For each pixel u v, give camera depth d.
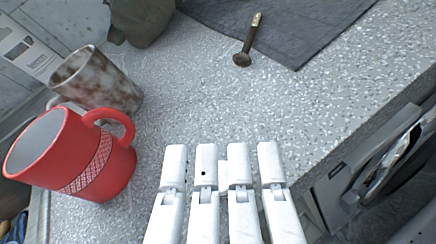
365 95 0.198
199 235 0.100
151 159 0.267
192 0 0.473
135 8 0.380
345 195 0.519
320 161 0.184
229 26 0.351
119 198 0.254
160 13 0.396
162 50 0.413
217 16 0.387
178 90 0.322
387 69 0.203
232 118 0.249
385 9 0.243
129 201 0.245
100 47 0.568
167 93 0.329
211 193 0.122
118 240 0.223
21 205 0.600
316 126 0.201
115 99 0.304
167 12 0.397
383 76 0.201
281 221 0.105
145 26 0.409
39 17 0.496
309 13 0.286
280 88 0.244
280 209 0.111
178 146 0.139
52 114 0.240
